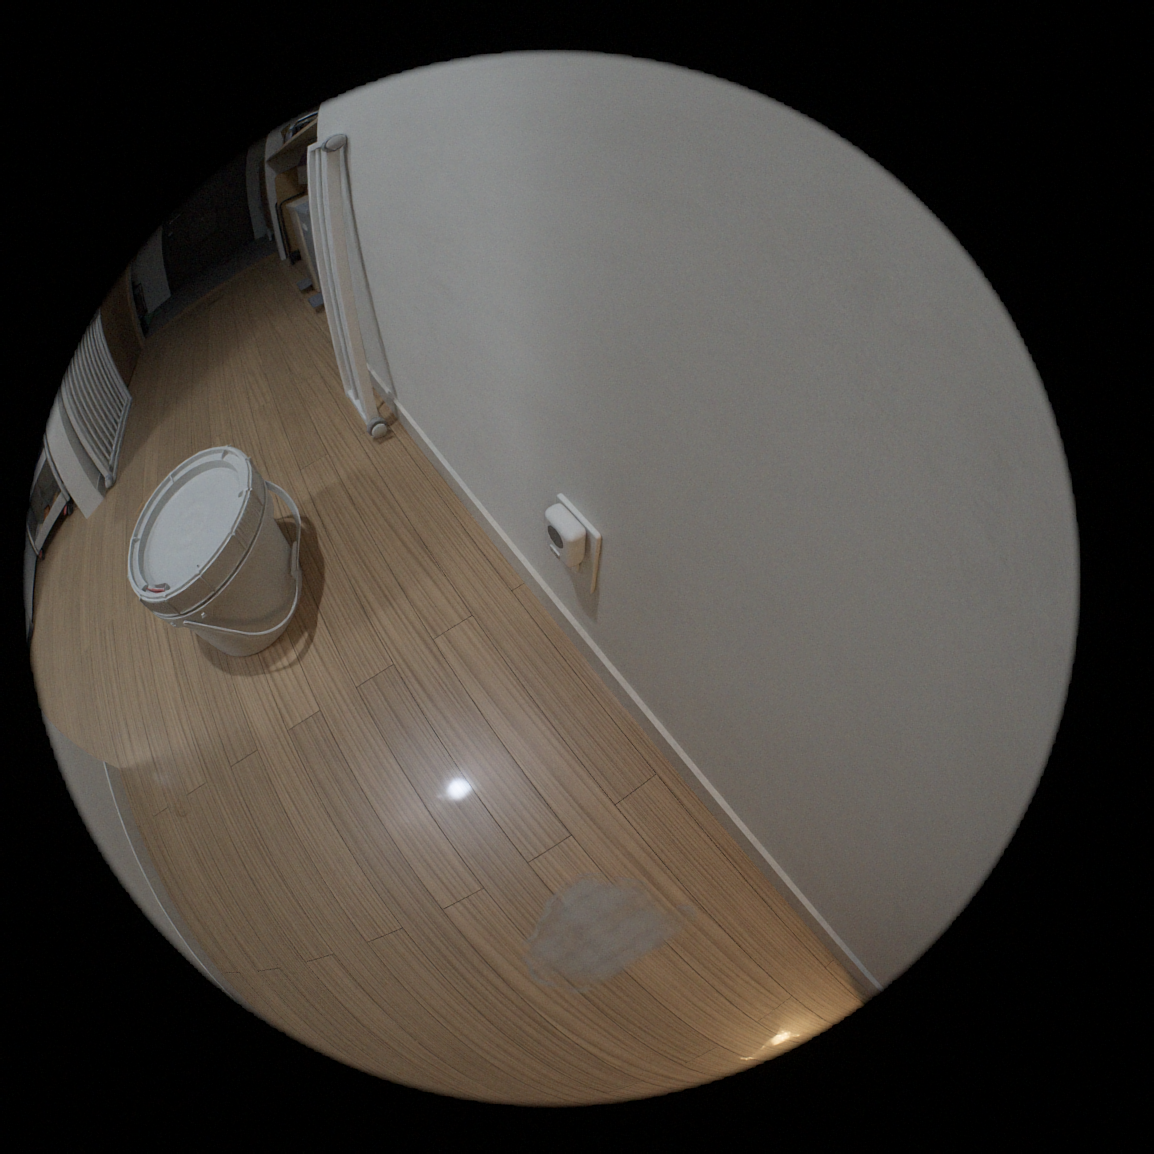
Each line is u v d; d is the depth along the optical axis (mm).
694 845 608
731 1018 423
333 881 569
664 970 500
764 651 353
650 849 609
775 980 457
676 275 224
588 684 740
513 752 688
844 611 254
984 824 159
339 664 754
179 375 1324
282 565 740
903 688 228
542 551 691
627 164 184
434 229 408
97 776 482
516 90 172
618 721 710
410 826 627
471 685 740
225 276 2009
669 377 285
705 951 512
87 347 724
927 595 188
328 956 491
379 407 1069
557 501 532
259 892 535
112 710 666
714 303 216
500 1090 327
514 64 136
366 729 701
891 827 276
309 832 608
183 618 557
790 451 234
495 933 543
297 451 1010
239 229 2319
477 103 206
